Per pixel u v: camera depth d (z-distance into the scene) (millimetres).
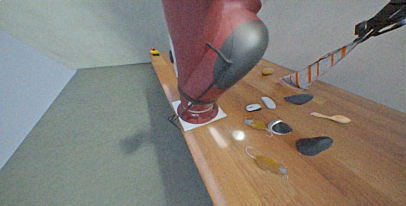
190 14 95
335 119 434
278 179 267
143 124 1141
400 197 257
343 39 614
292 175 276
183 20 100
